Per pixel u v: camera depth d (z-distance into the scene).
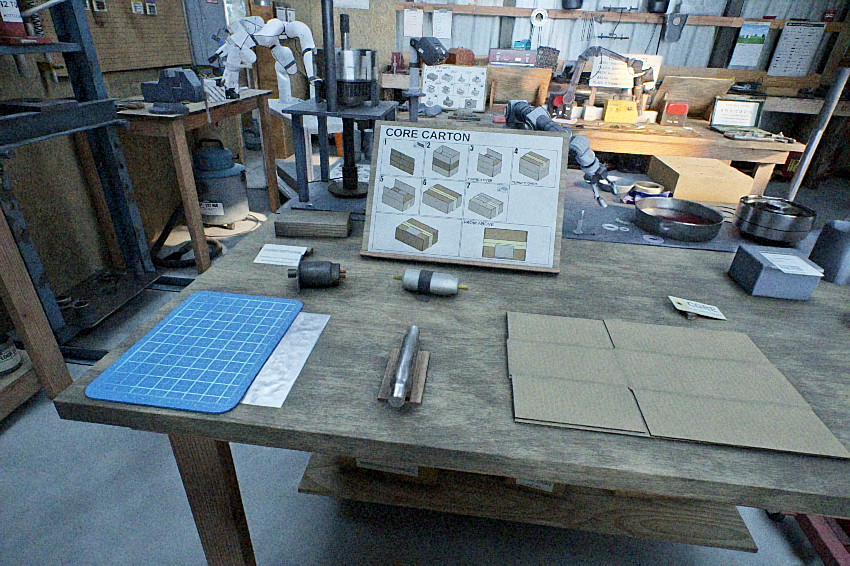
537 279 1.009
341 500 1.467
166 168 3.161
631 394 0.688
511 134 1.054
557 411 0.644
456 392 0.679
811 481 0.568
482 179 1.052
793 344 0.831
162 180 3.132
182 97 2.318
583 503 1.252
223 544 0.944
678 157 1.772
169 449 1.611
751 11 5.090
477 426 0.622
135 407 0.624
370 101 1.399
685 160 1.731
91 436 1.645
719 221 1.299
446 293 0.903
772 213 1.198
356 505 1.454
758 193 2.852
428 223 1.054
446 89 3.125
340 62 1.196
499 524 1.420
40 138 1.774
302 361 0.725
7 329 2.152
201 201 3.153
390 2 5.317
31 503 1.410
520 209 1.041
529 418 0.630
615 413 0.646
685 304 0.916
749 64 5.199
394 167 1.068
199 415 0.617
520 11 5.215
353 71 1.214
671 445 0.608
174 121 2.328
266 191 4.133
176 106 2.344
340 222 1.148
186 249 2.940
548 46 5.483
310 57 2.916
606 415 0.641
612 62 2.987
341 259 1.051
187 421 0.618
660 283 1.019
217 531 0.924
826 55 5.201
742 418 0.648
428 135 1.068
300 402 0.647
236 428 0.614
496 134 1.057
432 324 0.834
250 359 0.719
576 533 1.406
